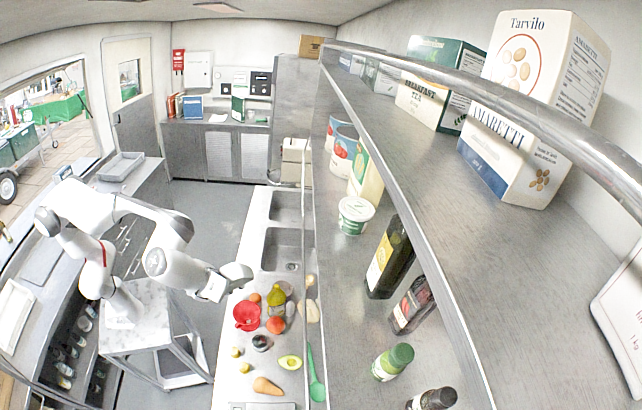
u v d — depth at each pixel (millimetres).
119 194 470
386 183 182
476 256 115
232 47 2491
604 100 147
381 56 167
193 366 996
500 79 172
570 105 115
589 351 62
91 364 783
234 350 773
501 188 172
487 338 76
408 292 373
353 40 1577
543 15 104
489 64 188
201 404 1141
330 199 742
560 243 139
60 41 728
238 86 2733
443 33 498
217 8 1364
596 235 164
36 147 2371
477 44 381
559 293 96
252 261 1207
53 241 889
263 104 2996
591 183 181
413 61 118
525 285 101
